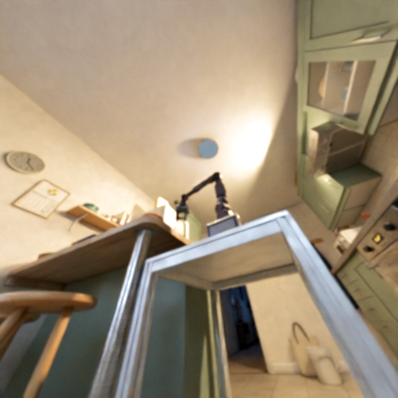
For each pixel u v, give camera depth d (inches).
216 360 24.71
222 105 63.74
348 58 33.52
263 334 82.84
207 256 16.94
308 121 59.78
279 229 13.96
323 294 9.72
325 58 39.07
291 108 66.98
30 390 14.25
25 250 40.50
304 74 48.86
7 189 41.84
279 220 14.42
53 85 54.23
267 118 69.39
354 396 45.35
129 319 16.66
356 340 8.14
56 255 30.43
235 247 15.66
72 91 55.97
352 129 38.33
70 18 43.39
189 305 25.70
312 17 38.22
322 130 45.51
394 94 31.17
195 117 66.44
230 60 53.16
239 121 69.34
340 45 34.04
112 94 57.68
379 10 25.67
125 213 68.55
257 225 15.44
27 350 34.26
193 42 49.07
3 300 15.81
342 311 9.02
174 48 49.74
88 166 68.22
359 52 30.93
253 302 93.93
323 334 73.18
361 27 29.11
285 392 52.68
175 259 18.60
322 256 89.97
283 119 70.35
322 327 74.77
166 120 66.36
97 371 13.49
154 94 58.81
